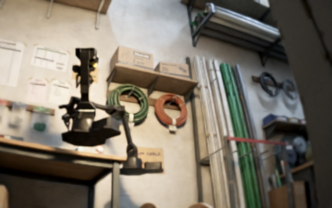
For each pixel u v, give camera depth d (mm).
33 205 1848
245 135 2556
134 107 2534
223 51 3311
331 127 79
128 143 1973
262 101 3148
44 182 1961
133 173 1909
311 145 85
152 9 3232
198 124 2678
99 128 1274
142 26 3045
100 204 2021
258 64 3446
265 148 2826
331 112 80
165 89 2677
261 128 2941
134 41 2903
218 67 2950
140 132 2434
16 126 2089
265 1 3602
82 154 1515
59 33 2641
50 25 2650
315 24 93
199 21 3178
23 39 2476
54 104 2290
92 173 1835
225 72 2949
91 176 1904
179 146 2494
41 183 1949
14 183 1876
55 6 2781
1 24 2468
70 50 2592
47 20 2666
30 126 2130
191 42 3187
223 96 2742
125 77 2511
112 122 1296
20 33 2494
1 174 1872
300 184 2161
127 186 2162
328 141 79
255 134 2579
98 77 2557
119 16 3003
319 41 90
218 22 3069
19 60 2363
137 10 3140
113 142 2307
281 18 111
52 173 1878
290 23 105
